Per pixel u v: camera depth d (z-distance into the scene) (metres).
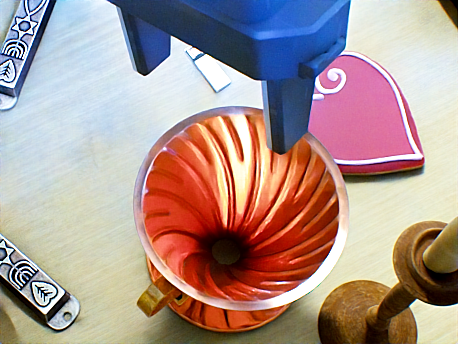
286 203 0.515
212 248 0.559
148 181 0.487
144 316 0.543
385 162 0.569
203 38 0.355
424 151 0.581
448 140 0.583
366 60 0.596
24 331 0.542
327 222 0.482
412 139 0.574
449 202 0.567
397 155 0.571
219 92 0.600
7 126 0.594
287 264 0.495
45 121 0.595
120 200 0.572
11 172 0.581
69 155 0.585
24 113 0.598
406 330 0.529
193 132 0.500
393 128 0.578
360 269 0.552
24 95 0.603
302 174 0.501
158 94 0.601
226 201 0.538
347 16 0.346
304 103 0.389
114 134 0.590
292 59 0.340
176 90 0.602
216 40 0.349
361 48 0.611
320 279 0.461
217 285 0.487
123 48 0.615
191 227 0.531
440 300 0.405
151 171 0.488
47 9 0.619
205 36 0.353
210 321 0.538
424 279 0.403
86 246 0.561
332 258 0.465
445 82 0.599
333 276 0.550
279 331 0.538
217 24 0.342
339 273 0.551
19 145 0.589
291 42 0.333
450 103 0.593
